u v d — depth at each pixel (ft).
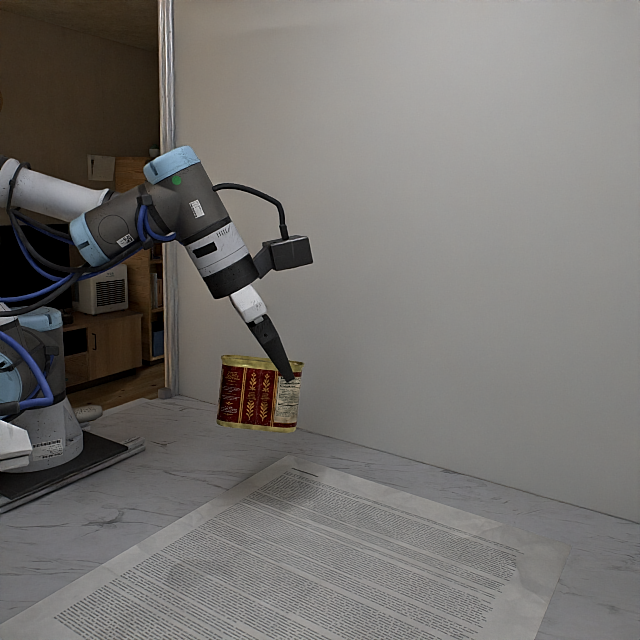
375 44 2.814
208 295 3.625
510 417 2.753
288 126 3.138
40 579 2.036
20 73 11.831
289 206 3.213
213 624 1.853
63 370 2.737
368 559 2.211
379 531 2.398
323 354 3.248
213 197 2.188
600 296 2.471
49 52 12.277
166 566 2.127
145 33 12.773
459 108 2.655
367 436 3.181
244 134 3.296
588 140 2.404
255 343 3.489
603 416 2.538
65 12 11.416
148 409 3.618
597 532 2.452
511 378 2.722
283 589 2.028
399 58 2.763
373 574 2.125
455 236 2.756
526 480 2.760
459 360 2.840
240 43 3.215
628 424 2.491
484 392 2.800
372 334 3.068
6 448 1.195
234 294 2.220
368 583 2.075
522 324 2.657
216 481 2.761
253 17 3.146
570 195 2.471
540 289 2.593
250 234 3.383
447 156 2.717
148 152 14.796
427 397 2.959
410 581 2.094
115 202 2.143
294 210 3.200
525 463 2.750
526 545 2.338
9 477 2.550
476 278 2.735
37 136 12.309
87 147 13.331
